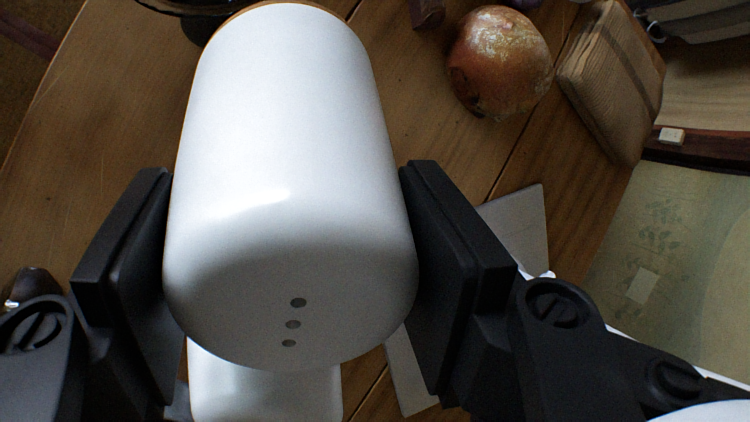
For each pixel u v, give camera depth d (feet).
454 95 1.149
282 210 0.173
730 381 0.535
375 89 0.339
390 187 0.225
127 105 0.861
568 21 1.243
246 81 0.249
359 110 0.259
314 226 0.175
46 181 0.809
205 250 0.172
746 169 3.048
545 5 1.198
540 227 1.320
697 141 3.486
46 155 0.798
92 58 0.797
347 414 1.253
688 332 2.933
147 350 0.175
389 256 0.195
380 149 0.247
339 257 0.183
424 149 1.151
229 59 0.285
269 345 0.221
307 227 0.174
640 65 1.252
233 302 0.191
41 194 0.809
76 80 0.792
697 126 3.590
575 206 1.404
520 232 1.292
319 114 0.228
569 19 1.243
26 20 2.297
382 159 0.240
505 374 0.166
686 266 3.251
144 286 0.184
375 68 1.057
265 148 0.198
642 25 3.779
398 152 1.126
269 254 0.174
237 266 0.175
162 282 0.195
